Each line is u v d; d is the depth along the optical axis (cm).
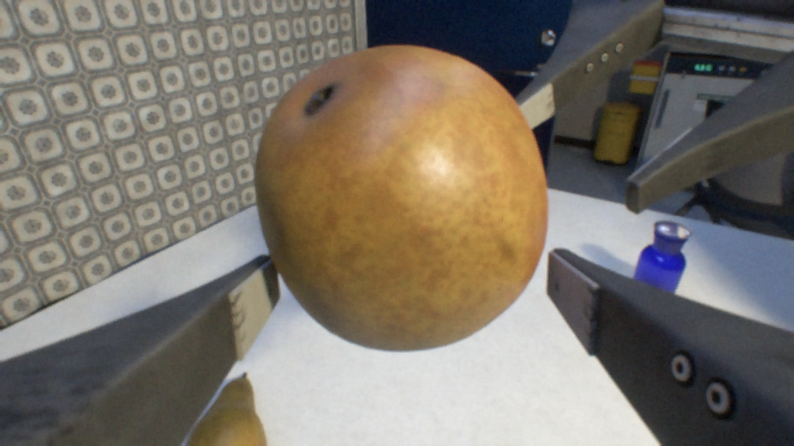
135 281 68.4
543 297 63.4
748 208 161.1
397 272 7.8
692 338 5.8
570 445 43.3
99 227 67.1
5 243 57.8
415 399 48.4
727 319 6.3
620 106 320.7
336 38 99.8
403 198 7.4
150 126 69.3
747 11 16.7
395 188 7.4
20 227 58.7
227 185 84.5
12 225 57.9
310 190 7.8
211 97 77.0
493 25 137.6
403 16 152.3
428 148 7.5
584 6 20.2
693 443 5.5
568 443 43.5
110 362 5.6
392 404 47.9
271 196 8.5
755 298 62.4
